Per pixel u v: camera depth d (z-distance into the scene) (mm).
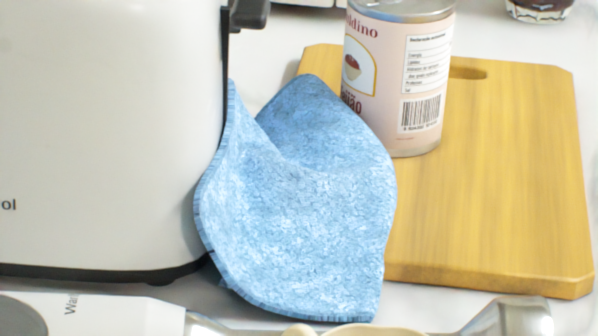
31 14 817
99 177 859
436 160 1040
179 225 883
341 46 1214
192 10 836
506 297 799
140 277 892
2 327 672
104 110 839
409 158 1041
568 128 1098
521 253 932
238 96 977
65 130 845
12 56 827
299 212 923
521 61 1247
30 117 843
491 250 933
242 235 908
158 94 839
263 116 1062
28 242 881
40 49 824
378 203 937
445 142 1067
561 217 976
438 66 1019
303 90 1047
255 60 1219
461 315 894
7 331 670
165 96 841
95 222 872
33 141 849
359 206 936
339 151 993
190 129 859
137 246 882
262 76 1192
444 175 1021
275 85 1177
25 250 884
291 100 1049
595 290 928
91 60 826
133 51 825
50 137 848
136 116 842
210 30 857
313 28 1288
